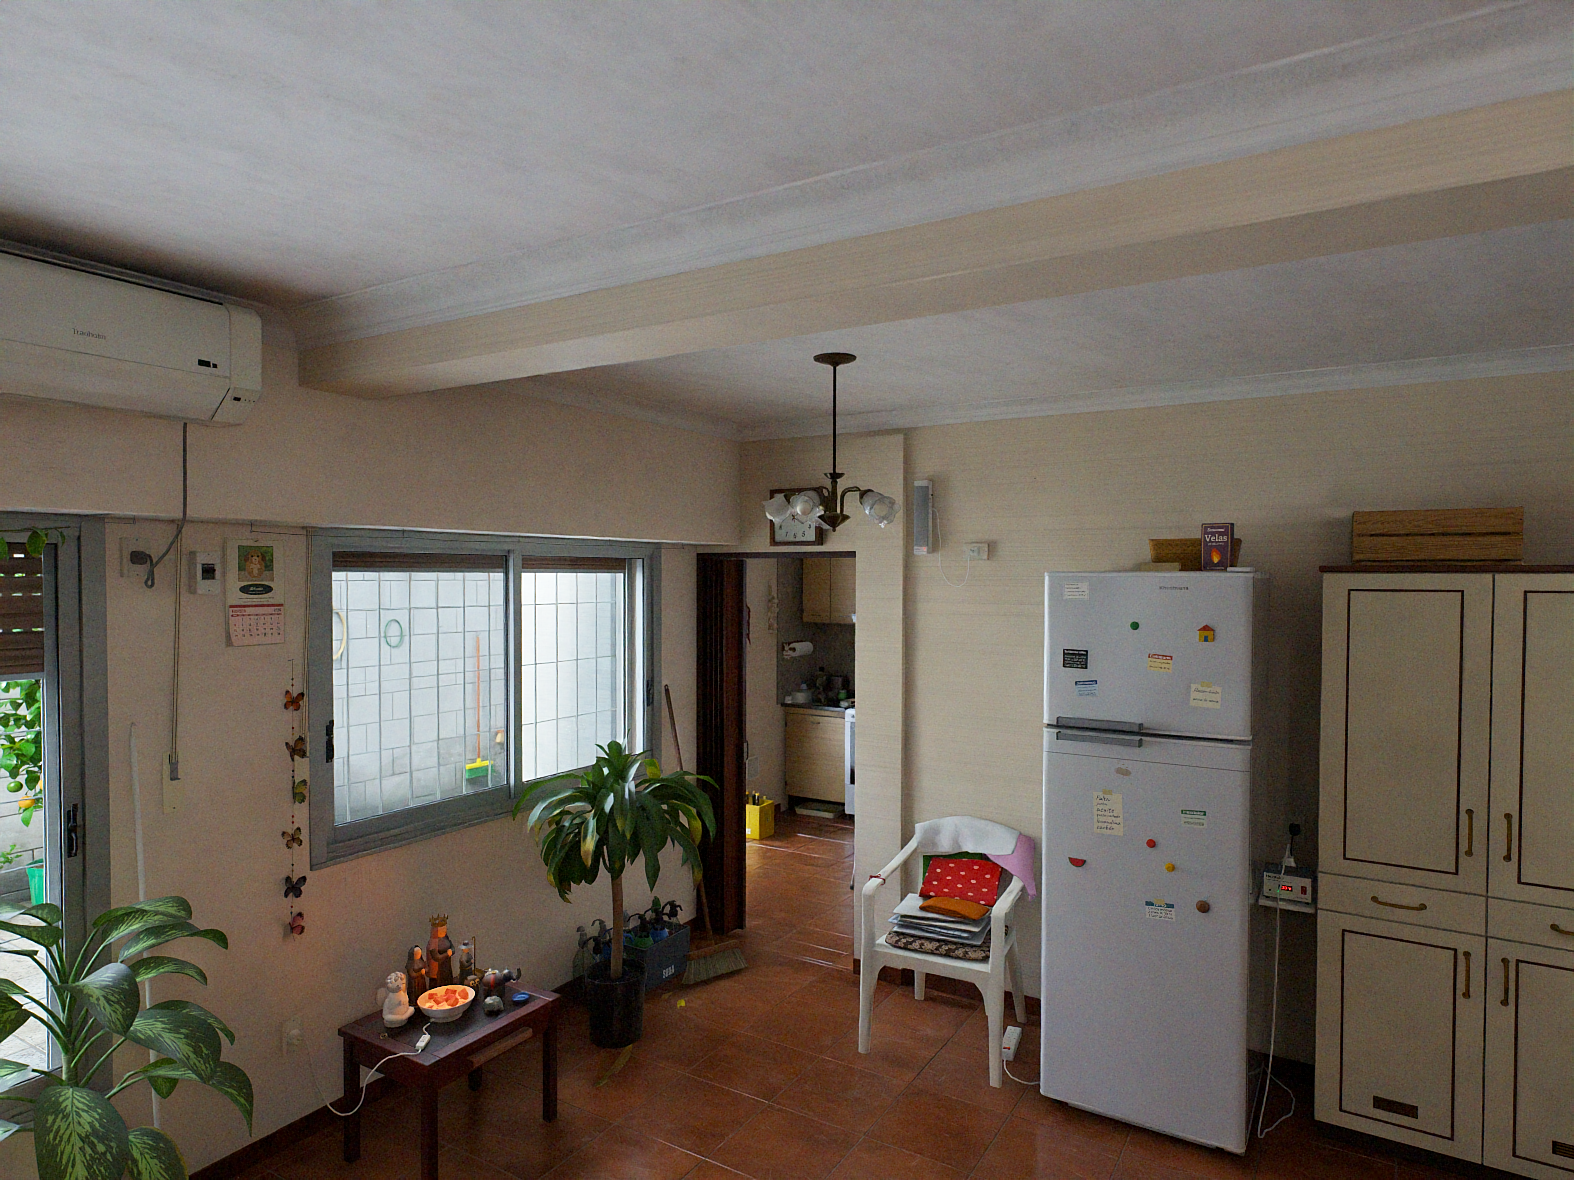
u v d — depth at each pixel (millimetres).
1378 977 3045
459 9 1250
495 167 1733
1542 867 2823
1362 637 3046
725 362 3314
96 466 2376
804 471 4601
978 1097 3420
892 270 1805
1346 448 3421
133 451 2446
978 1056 3710
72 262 2254
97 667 2624
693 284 2050
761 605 7234
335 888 3247
